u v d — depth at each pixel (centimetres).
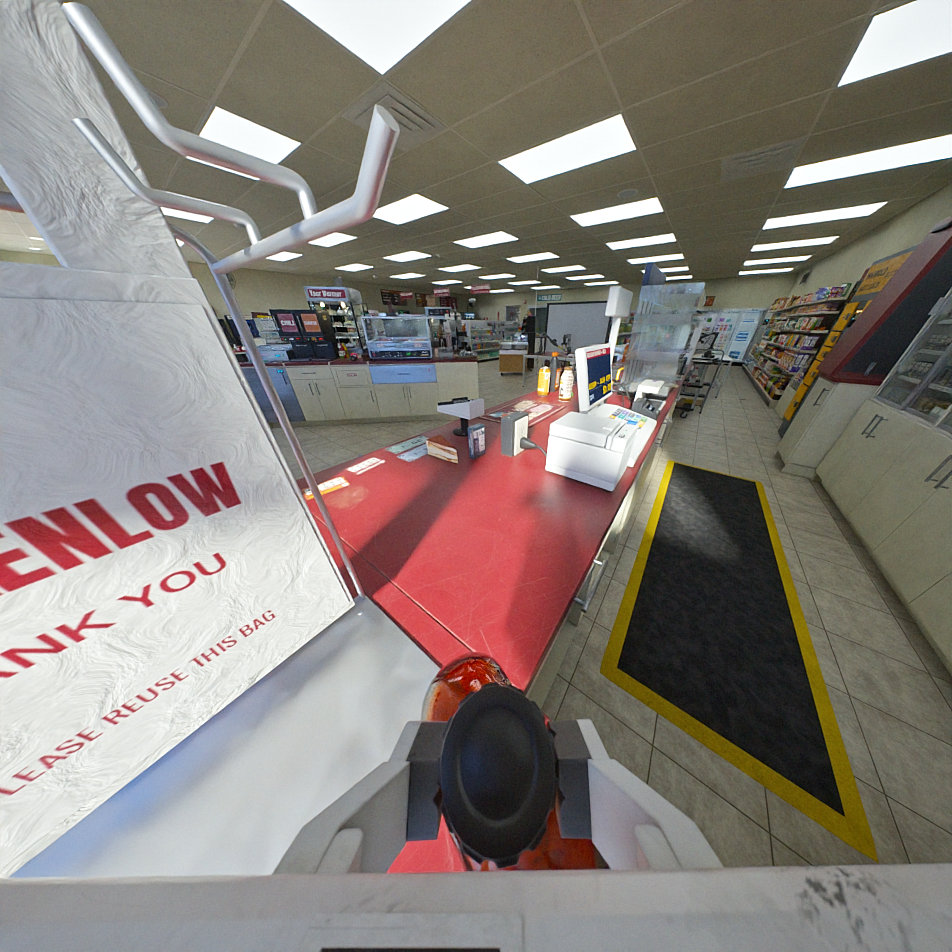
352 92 177.1
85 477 15.6
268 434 22.2
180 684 22.3
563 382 138.3
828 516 202.0
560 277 881.6
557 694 104.4
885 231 377.8
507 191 309.9
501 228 430.6
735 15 131.6
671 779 85.0
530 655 33.7
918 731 95.2
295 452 27.0
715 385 636.4
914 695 104.4
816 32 138.9
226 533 21.8
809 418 240.8
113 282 14.5
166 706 22.0
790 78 165.2
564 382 137.9
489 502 62.5
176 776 24.4
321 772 24.6
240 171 9.0
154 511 18.2
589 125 205.1
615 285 1045.5
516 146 231.0
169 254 15.8
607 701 102.5
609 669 111.4
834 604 138.4
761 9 129.0
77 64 12.2
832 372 217.6
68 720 17.9
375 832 6.0
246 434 21.0
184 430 18.2
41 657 16.2
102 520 16.6
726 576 152.2
